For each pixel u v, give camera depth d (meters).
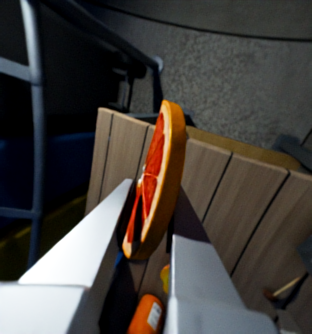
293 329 0.274
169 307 0.051
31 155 0.854
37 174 0.653
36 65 0.530
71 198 1.286
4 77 0.679
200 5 1.010
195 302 0.051
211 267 0.062
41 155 0.629
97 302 0.064
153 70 1.167
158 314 0.478
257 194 0.343
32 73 0.533
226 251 0.397
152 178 0.088
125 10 1.148
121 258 0.495
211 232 0.398
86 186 1.468
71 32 0.846
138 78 1.222
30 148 0.838
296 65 0.937
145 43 1.151
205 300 0.052
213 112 1.108
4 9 0.641
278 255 0.361
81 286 0.053
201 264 0.062
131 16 1.144
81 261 0.061
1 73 0.670
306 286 0.359
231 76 1.031
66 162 1.061
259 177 0.334
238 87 1.032
